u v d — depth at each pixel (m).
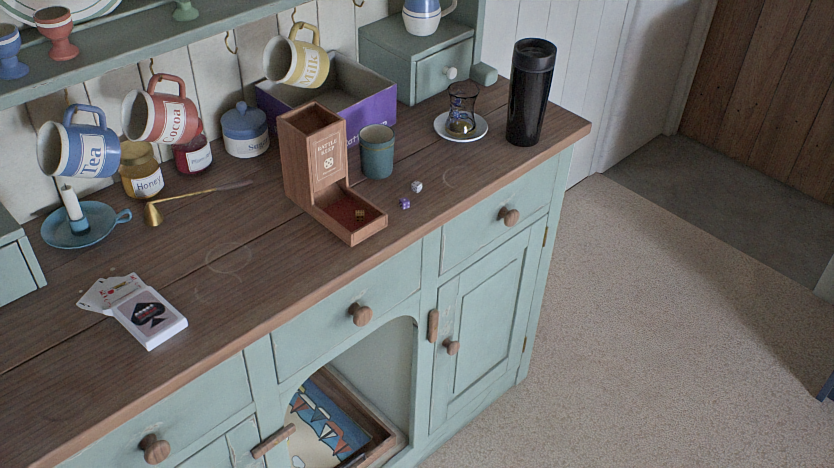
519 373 2.102
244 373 1.197
